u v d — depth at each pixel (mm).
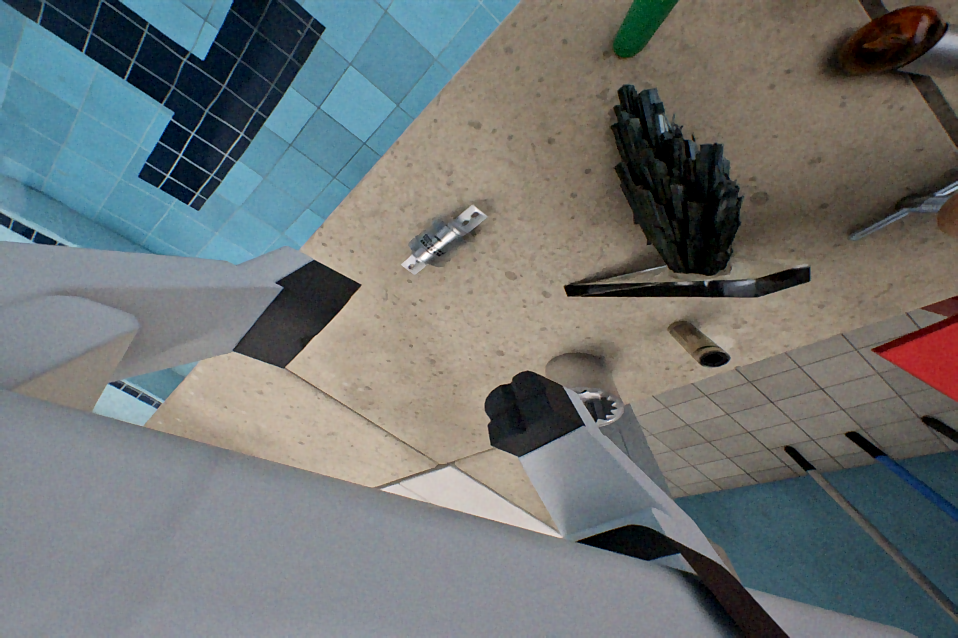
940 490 1052
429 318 245
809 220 163
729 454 1324
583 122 159
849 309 182
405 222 206
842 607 980
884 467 1180
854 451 1193
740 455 1315
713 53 137
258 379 332
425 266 221
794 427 1187
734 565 1213
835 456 1223
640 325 213
